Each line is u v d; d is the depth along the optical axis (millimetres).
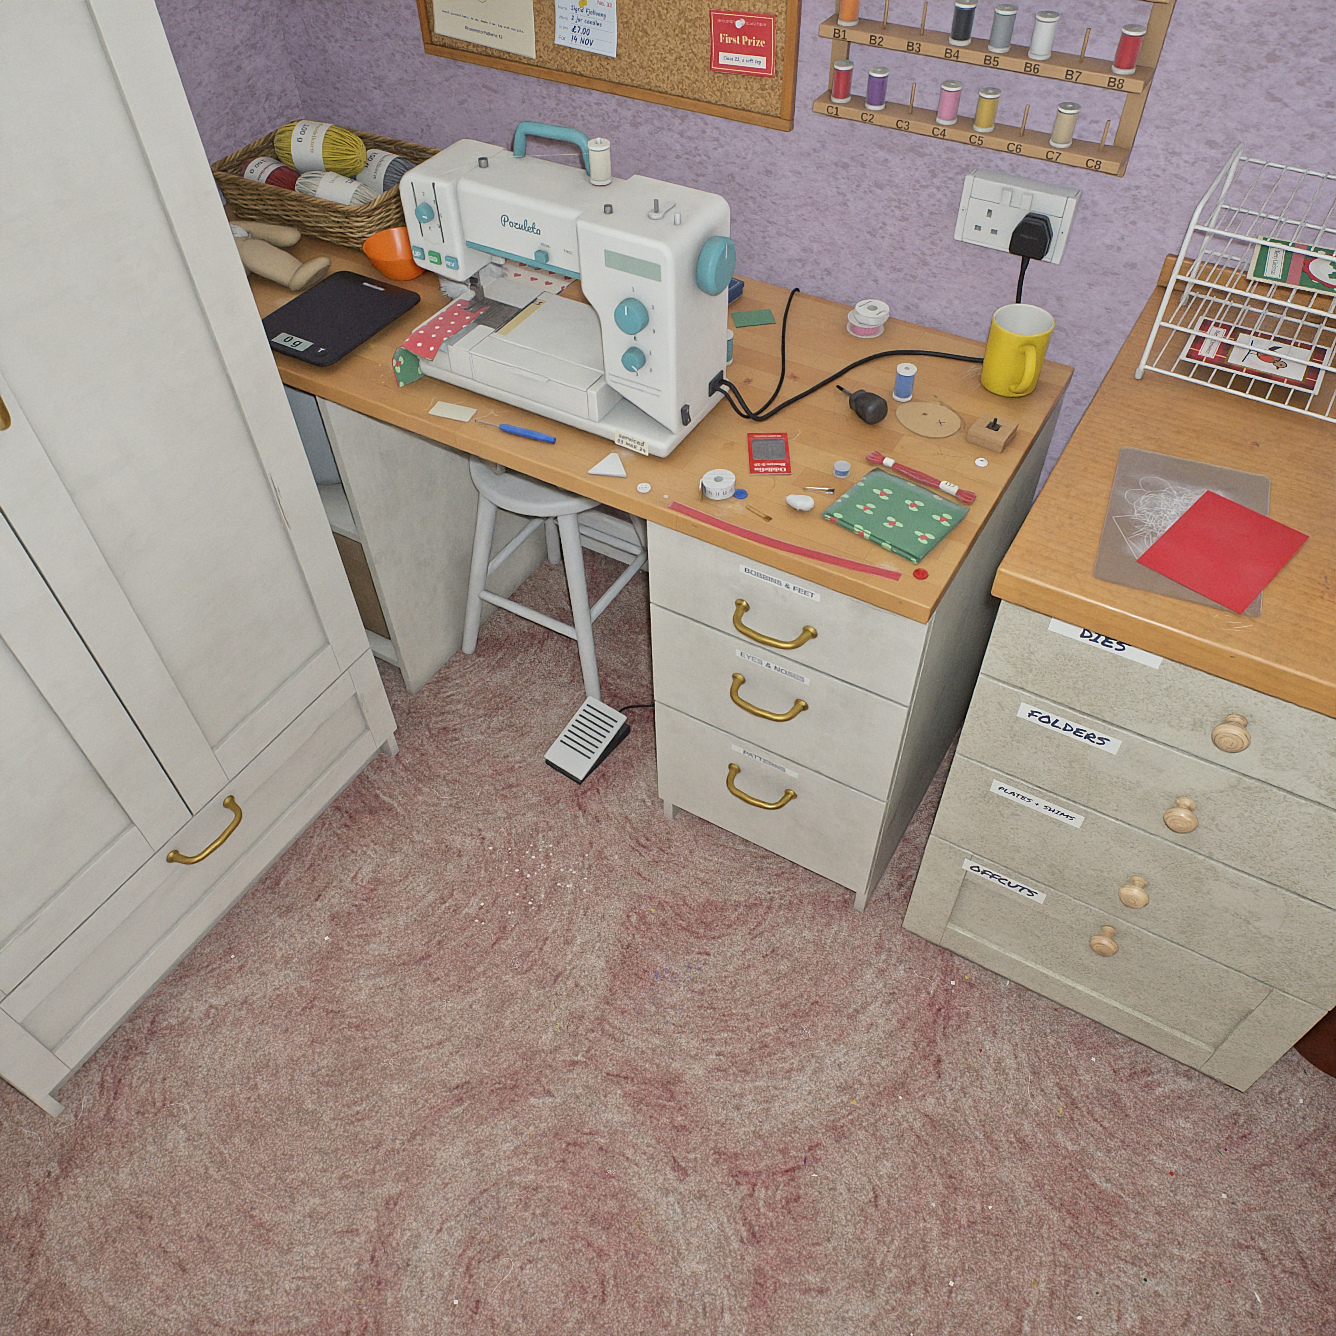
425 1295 1411
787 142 1518
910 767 1583
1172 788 1150
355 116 1899
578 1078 1596
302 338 1537
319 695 1710
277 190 1710
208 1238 1461
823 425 1407
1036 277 1462
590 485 1341
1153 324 1314
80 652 1278
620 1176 1504
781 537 1263
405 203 1330
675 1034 1638
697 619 1444
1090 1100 1561
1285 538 1048
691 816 1900
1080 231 1392
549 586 2295
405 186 1311
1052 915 1410
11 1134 1557
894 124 1366
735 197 1618
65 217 1075
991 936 1530
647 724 2040
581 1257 1437
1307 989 1250
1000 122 1355
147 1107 1579
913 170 1452
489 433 1409
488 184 1272
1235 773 1094
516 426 1401
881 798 1498
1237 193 1271
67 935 1430
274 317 1577
